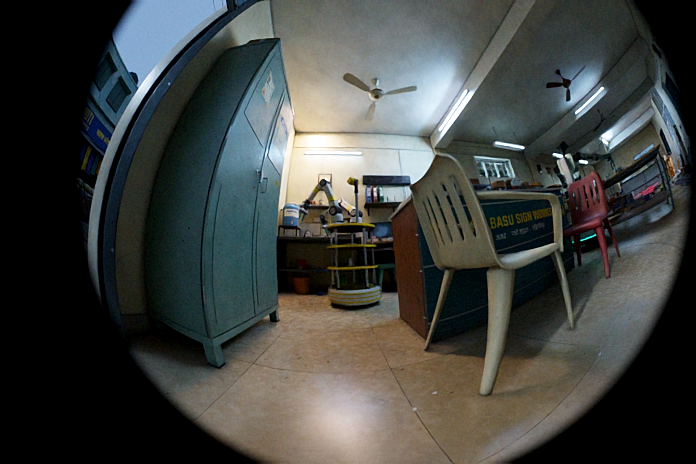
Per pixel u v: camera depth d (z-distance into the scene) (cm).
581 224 94.2
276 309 105.1
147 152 40.7
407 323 108.4
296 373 43.4
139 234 32.4
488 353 34.6
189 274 40.0
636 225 83.6
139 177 35.7
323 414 22.5
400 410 26.1
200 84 75.9
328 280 275.3
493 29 180.7
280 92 129.5
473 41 205.7
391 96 311.6
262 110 101.0
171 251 40.0
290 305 156.4
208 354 28.0
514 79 262.5
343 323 115.9
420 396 32.3
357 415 23.9
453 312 82.9
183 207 48.8
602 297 37.8
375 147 391.3
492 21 169.0
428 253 94.6
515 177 448.6
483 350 53.0
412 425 18.8
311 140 371.0
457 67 253.4
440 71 262.7
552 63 207.9
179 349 21.6
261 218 105.8
